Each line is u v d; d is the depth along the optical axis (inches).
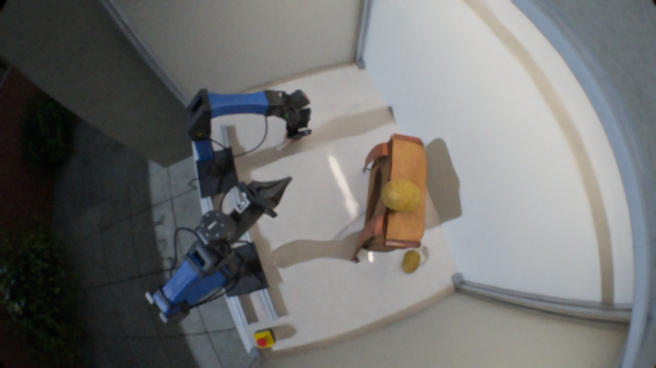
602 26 3.78
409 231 20.84
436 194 34.54
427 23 20.56
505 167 18.33
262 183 18.36
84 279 55.68
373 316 31.72
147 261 60.55
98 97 29.40
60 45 13.08
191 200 66.50
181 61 28.25
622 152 2.75
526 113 13.64
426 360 17.90
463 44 17.28
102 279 56.93
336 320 31.58
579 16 5.24
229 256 17.78
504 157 18.09
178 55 26.85
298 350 30.09
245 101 23.53
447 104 24.29
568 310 9.86
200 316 56.79
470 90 19.50
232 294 31.07
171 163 68.66
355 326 31.30
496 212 21.34
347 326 31.31
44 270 35.00
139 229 63.36
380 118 40.50
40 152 48.88
